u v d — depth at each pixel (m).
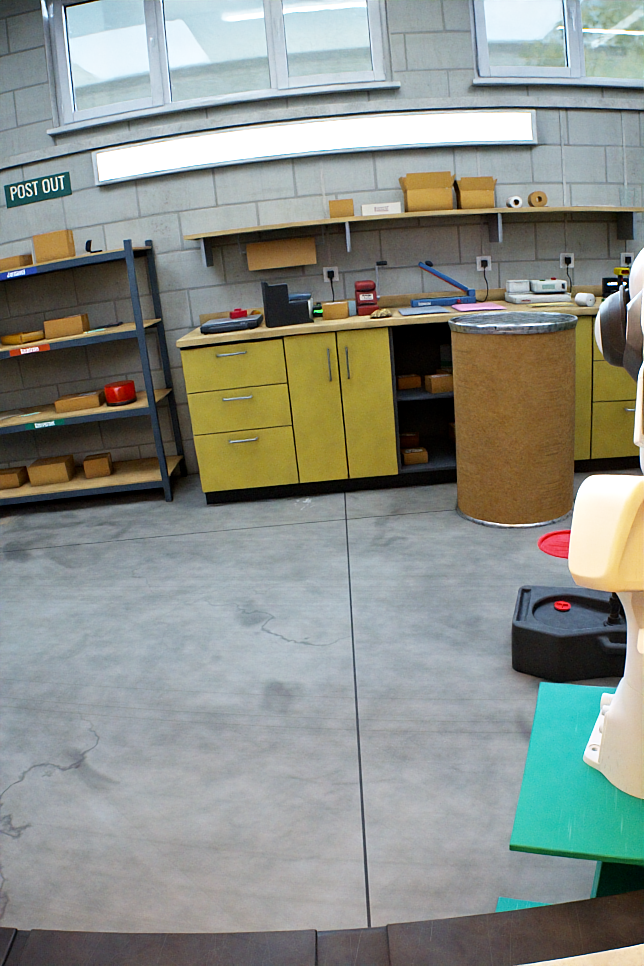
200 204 3.704
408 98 3.499
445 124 3.517
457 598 2.618
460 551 2.992
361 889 1.446
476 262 3.884
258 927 1.367
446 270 3.906
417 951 0.718
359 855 1.538
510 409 2.950
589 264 3.901
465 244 3.846
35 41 3.245
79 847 1.594
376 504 3.590
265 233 3.788
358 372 3.483
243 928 1.366
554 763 0.896
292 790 1.756
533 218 3.789
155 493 4.078
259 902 1.429
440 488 3.732
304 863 1.527
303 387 3.505
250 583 2.879
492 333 2.840
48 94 3.382
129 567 3.128
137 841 1.612
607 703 0.917
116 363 4.055
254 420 3.565
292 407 3.545
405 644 2.357
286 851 1.564
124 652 2.447
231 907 1.419
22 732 2.037
